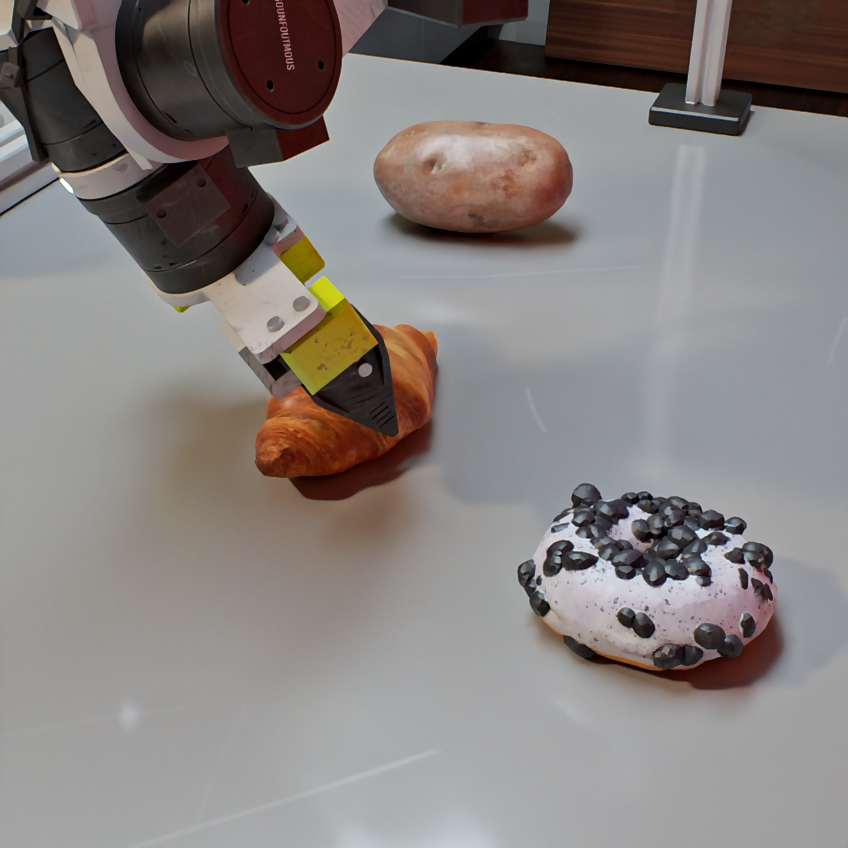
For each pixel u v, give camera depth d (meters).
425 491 0.555
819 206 0.822
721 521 0.485
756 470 0.575
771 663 0.472
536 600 0.472
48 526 0.528
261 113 0.418
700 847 0.402
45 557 0.512
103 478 0.557
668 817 0.412
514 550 0.523
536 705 0.451
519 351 0.658
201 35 0.407
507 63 3.593
